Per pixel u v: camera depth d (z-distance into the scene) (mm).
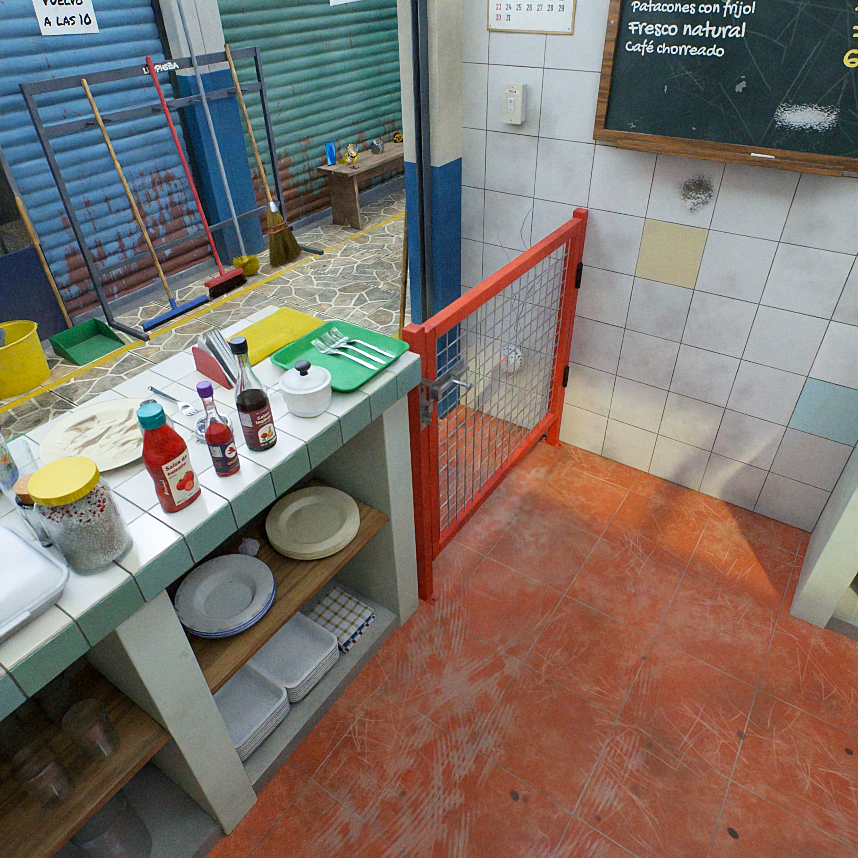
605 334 2332
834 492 2076
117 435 1252
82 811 1124
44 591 894
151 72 3334
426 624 2003
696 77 1733
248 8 3923
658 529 2303
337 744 1707
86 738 1228
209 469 1168
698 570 2150
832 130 1624
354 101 4928
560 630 1974
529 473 2562
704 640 1935
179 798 1551
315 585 1511
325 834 1534
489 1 1955
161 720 1216
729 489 2373
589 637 1952
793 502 2251
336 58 4633
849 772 1621
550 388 2487
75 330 3462
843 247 1762
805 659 1877
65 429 1247
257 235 4418
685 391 2267
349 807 1581
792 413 2087
